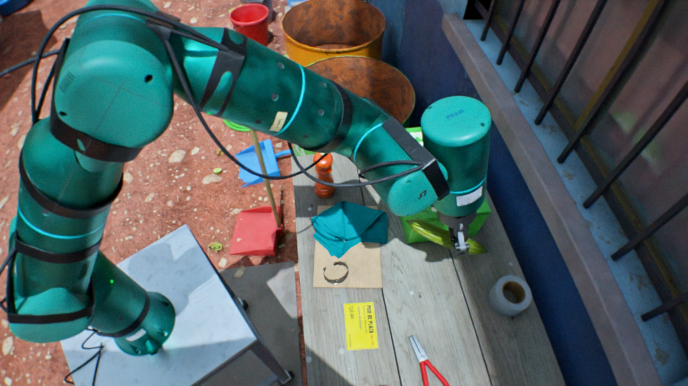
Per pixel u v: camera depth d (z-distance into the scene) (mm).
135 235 1798
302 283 873
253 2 2686
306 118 462
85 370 771
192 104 380
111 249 1752
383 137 537
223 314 858
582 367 720
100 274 610
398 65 1927
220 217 1866
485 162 538
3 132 2245
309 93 453
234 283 1658
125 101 289
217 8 3109
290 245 1777
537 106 892
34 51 2755
